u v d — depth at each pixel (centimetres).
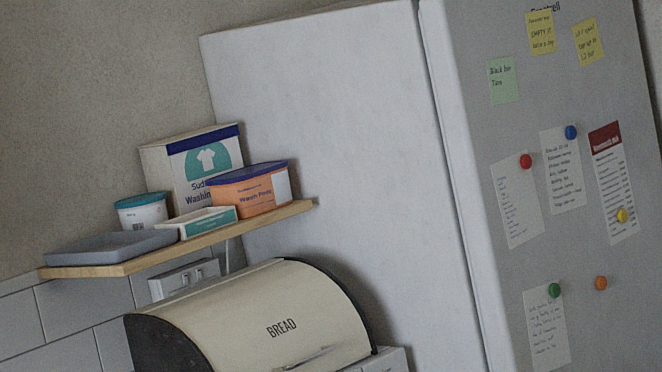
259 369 266.1
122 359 292.0
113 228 292.8
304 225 301.2
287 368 265.6
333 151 291.5
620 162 300.2
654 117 313.1
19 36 280.8
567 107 289.8
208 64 308.4
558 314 284.7
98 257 268.0
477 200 271.8
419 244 282.8
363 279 294.1
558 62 288.6
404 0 272.0
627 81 303.3
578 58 292.9
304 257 303.2
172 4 305.3
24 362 277.3
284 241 305.9
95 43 292.2
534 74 283.6
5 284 275.5
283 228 305.2
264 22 304.4
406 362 286.8
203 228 279.1
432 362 287.5
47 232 282.7
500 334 275.2
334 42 285.0
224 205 288.0
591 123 294.6
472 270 276.3
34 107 282.2
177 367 265.0
